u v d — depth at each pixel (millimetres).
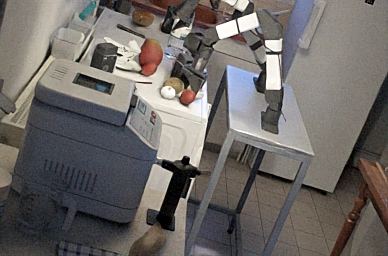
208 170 4291
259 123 2740
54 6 2454
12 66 1994
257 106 2932
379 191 2888
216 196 4070
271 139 2618
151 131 1740
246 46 4332
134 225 1775
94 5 3047
